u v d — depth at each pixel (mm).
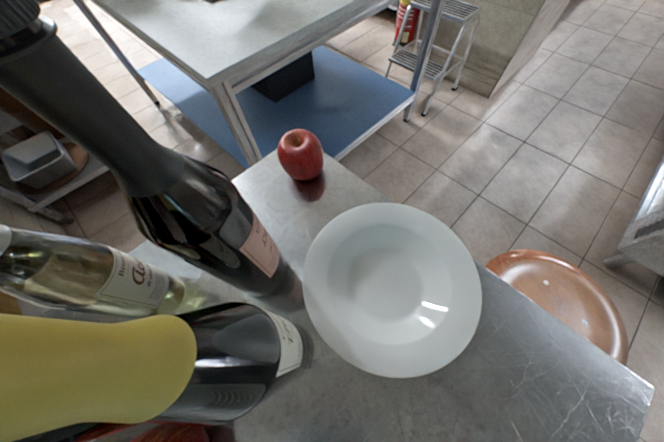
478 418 250
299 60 1444
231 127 776
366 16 854
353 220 324
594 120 1672
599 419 247
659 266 1008
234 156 1314
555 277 606
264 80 1415
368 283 313
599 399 254
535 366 270
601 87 1830
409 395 262
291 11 748
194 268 338
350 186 394
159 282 270
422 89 1897
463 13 1374
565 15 2340
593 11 2356
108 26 2577
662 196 1122
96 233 1400
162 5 801
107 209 1473
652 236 957
